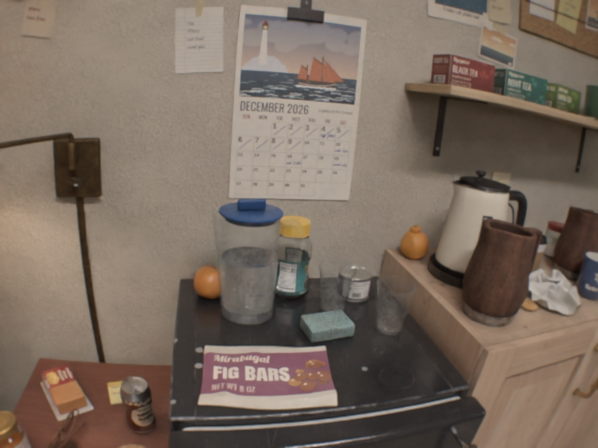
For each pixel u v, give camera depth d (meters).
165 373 0.941
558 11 0.895
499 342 0.617
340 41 0.833
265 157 0.885
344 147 0.913
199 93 0.817
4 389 0.940
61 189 0.796
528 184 1.060
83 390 0.823
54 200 0.820
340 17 0.816
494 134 0.985
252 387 0.570
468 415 0.531
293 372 0.605
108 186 0.838
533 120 0.997
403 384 0.600
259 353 0.650
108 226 0.865
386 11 0.833
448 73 0.767
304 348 0.668
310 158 0.905
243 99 0.835
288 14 0.787
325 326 0.711
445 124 0.948
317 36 0.821
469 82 0.783
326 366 0.616
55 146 0.765
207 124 0.841
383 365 0.649
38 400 0.752
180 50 0.779
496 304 0.640
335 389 0.585
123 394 0.701
